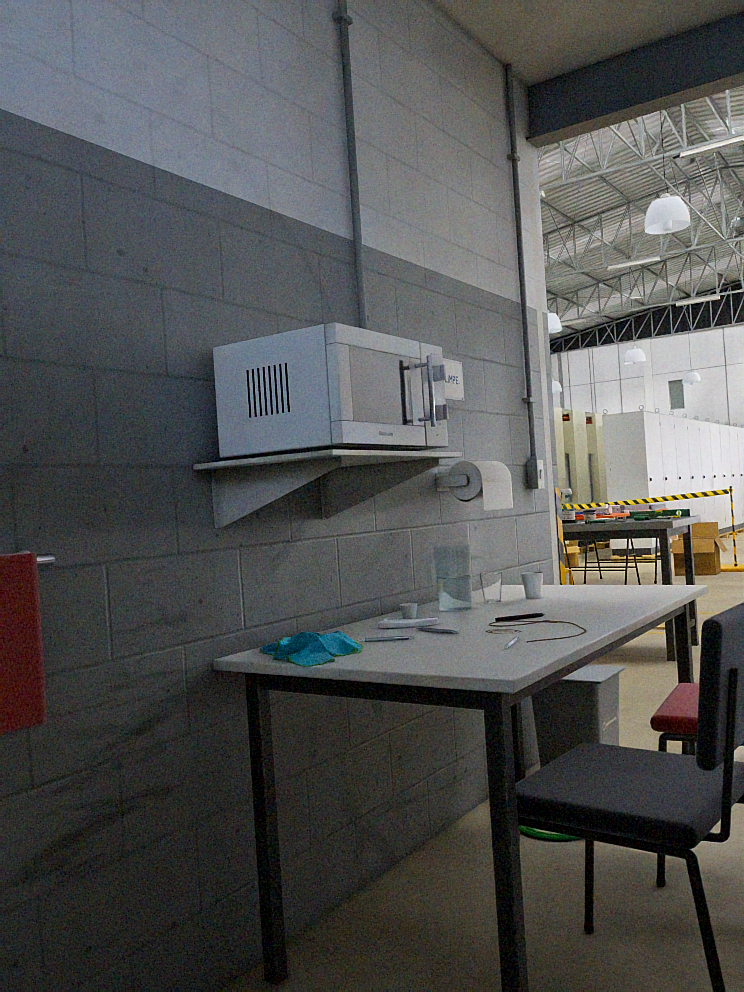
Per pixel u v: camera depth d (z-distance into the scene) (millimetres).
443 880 2449
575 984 1893
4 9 1635
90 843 1693
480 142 3330
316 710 2303
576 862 2511
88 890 1684
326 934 2183
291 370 1867
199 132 2054
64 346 1706
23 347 1630
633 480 12287
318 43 2476
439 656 1833
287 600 2228
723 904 2207
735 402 30732
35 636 1520
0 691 1461
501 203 3461
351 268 2553
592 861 2093
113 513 1783
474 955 2039
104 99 1822
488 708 1638
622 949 2023
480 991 1889
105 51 1831
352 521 2487
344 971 2005
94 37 1809
